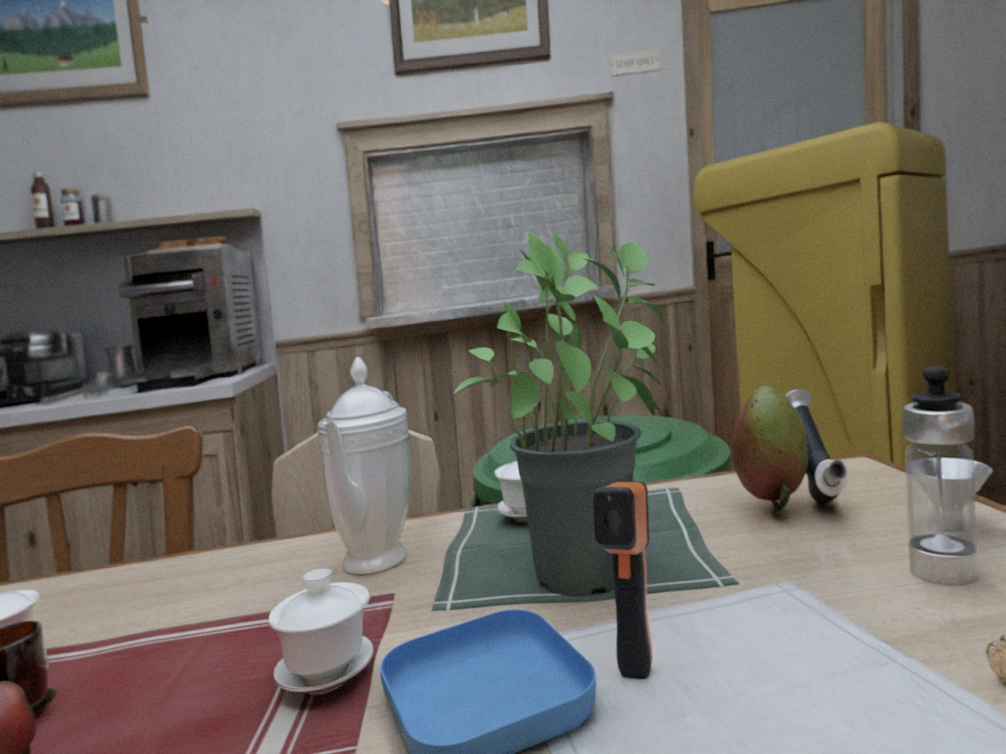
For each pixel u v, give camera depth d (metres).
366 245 3.300
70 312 3.233
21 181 3.193
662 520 1.031
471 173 3.484
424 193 3.474
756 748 0.549
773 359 2.668
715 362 3.588
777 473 0.969
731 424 3.631
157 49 3.194
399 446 0.970
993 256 3.513
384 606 0.863
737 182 2.656
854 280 2.444
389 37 3.260
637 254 0.929
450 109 3.301
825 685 0.616
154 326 2.973
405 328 3.319
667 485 1.187
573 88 3.335
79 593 1.053
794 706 0.593
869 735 0.552
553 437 0.842
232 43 3.214
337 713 0.658
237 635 0.843
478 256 3.515
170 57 3.200
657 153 3.385
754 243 2.653
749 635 0.705
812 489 1.012
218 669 0.770
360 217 3.288
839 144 2.419
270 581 0.994
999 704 0.575
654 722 0.590
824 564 0.840
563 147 3.508
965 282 3.520
